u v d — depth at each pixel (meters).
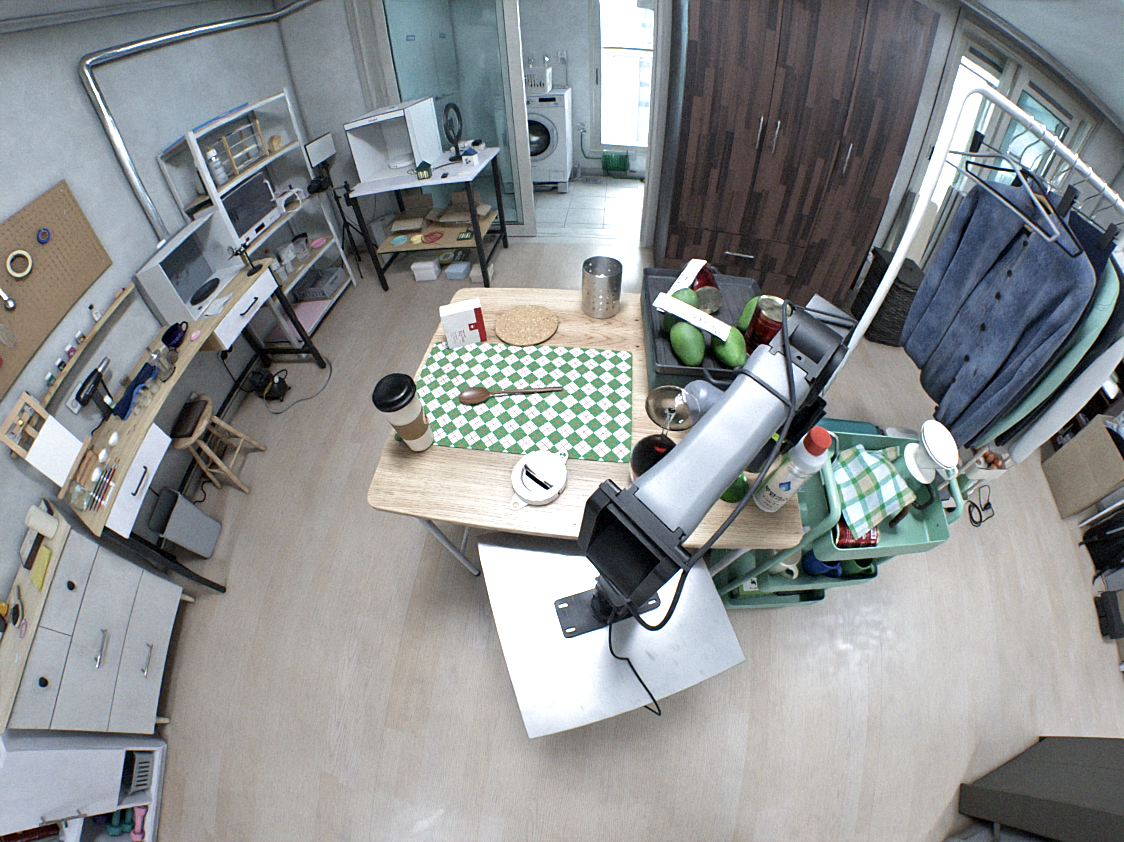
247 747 0.781
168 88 0.696
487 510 0.674
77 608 0.474
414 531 1.385
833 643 1.024
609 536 0.325
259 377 1.706
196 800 0.536
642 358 0.878
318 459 1.586
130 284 0.889
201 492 1.471
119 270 0.852
